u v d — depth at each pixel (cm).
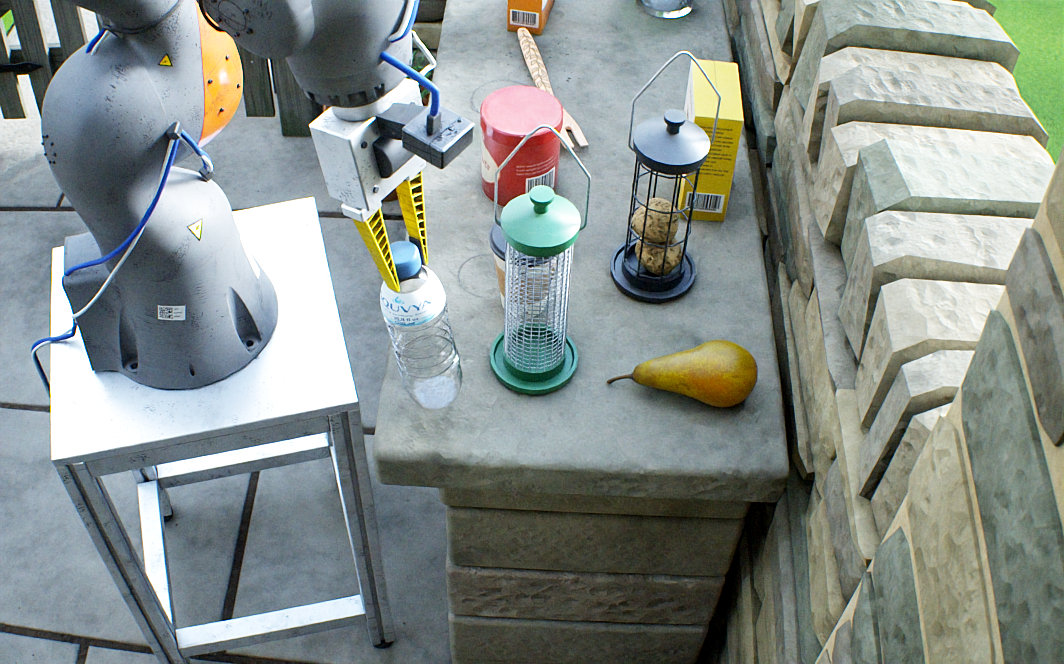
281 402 139.4
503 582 156.0
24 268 248.1
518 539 147.5
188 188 130.8
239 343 140.9
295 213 161.0
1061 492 62.4
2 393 224.7
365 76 87.3
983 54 128.0
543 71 165.4
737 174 153.9
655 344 134.0
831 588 113.2
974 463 75.8
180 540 204.1
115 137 112.9
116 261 128.8
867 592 99.3
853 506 105.1
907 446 94.1
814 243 128.0
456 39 173.0
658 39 174.4
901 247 102.6
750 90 170.1
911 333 98.7
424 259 109.3
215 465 198.3
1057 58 307.5
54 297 150.0
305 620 179.5
